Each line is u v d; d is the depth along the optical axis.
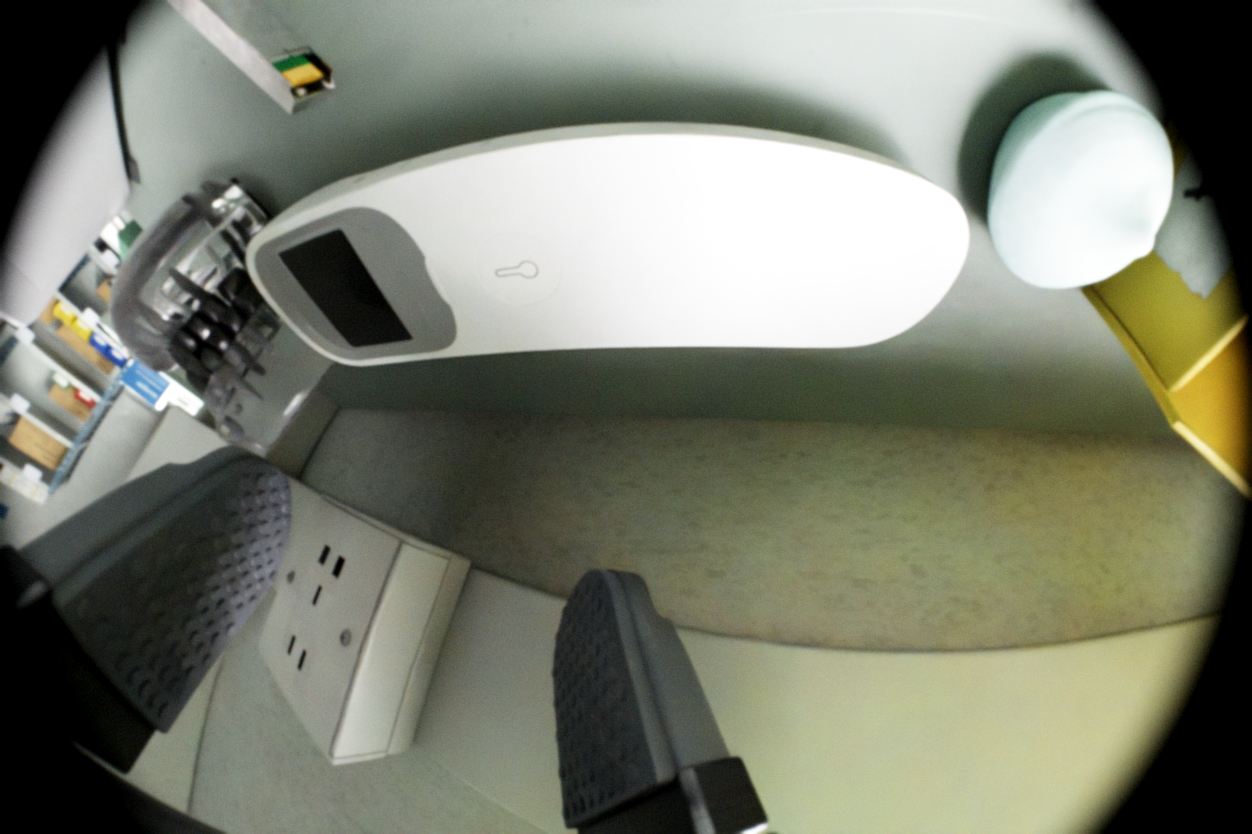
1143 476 0.051
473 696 0.090
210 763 0.095
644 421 0.167
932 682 0.054
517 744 0.078
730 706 0.071
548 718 0.081
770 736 0.063
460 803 0.082
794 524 0.116
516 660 0.095
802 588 0.102
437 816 0.079
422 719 0.088
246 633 0.169
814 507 0.117
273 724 0.115
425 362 0.148
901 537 0.098
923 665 0.058
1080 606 0.050
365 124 0.053
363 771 0.094
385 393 0.196
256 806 0.076
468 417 0.216
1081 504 0.066
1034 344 0.054
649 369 0.115
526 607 0.106
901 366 0.080
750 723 0.066
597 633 0.059
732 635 0.097
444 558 0.109
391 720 0.077
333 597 0.089
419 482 0.196
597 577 0.069
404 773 0.092
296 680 0.073
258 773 0.092
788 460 0.131
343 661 0.074
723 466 0.140
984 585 0.075
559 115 0.051
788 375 0.099
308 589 0.095
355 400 0.228
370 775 0.093
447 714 0.088
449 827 0.075
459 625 0.108
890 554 0.096
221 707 0.128
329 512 0.117
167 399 0.481
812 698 0.065
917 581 0.087
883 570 0.094
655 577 0.122
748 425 0.147
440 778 0.090
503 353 0.127
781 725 0.064
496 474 0.179
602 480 0.156
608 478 0.155
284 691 0.071
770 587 0.106
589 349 0.113
